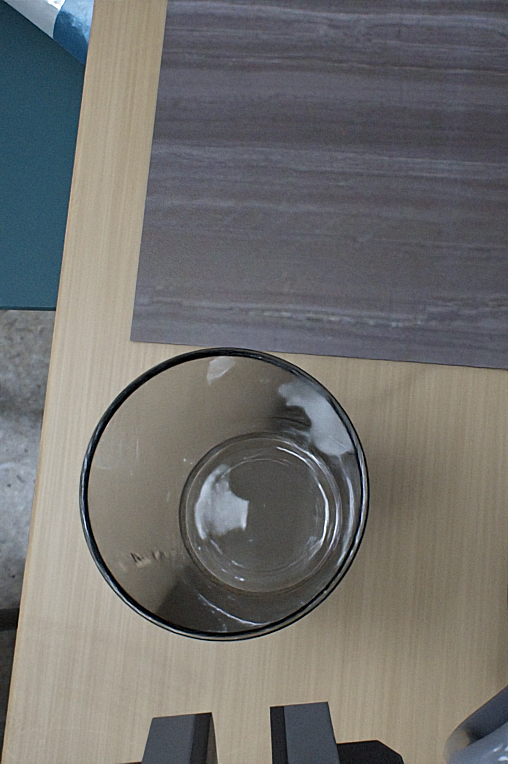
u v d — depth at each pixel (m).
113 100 0.392
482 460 0.362
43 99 0.705
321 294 0.374
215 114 0.387
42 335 1.153
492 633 0.353
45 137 0.700
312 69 0.386
